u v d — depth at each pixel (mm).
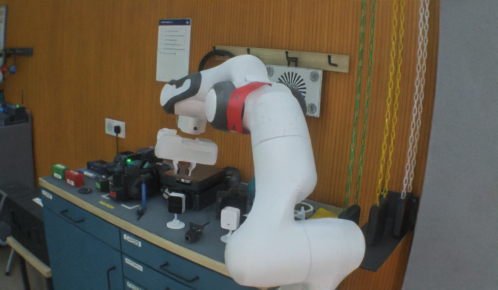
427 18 1282
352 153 1167
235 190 1540
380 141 1515
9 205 2139
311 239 713
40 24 2736
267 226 708
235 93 860
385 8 1427
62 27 2561
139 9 2117
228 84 884
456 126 1087
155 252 1376
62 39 2573
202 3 1881
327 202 1671
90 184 1774
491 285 1062
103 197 1642
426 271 1184
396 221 1340
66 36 2541
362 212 1591
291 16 1644
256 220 722
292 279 706
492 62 1000
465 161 1083
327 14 1558
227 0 1802
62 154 2734
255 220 723
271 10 1690
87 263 1652
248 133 924
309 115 1623
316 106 1600
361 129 1551
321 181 1674
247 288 1173
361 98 1534
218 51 1825
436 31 1335
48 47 2692
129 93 2237
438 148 1126
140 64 2160
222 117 866
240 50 1782
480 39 1009
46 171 2913
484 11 988
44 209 1809
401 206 1324
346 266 731
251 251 684
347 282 1664
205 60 1866
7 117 2775
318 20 1583
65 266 1781
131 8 2151
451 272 1137
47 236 1839
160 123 2131
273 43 1708
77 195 1633
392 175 1505
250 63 964
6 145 2773
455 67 1065
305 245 705
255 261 680
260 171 777
